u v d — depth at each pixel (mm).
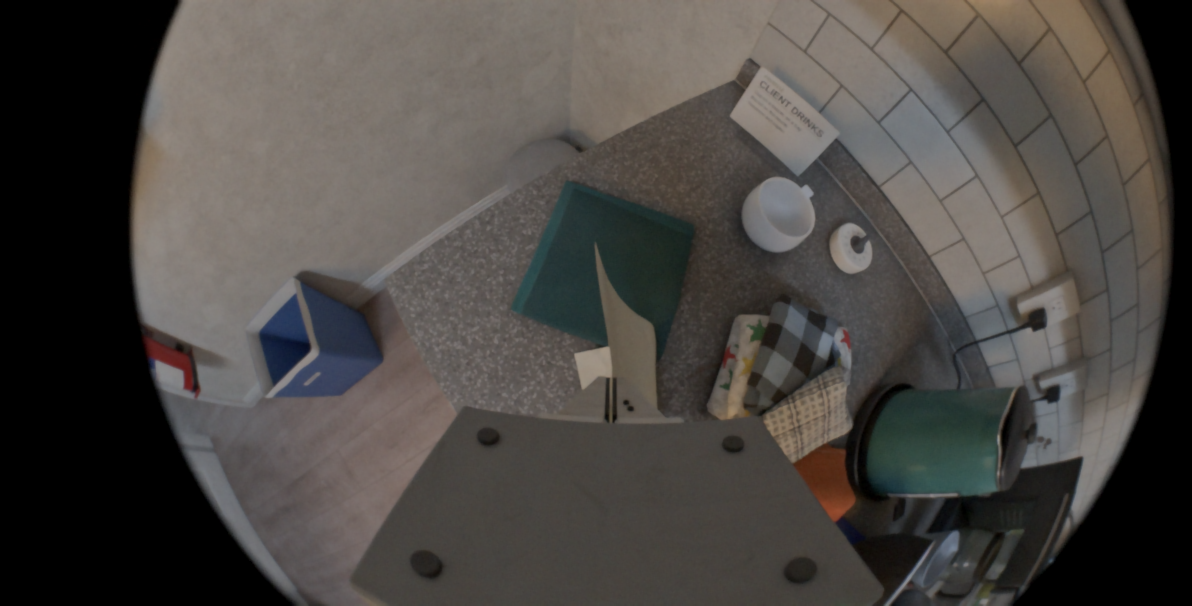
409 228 936
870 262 391
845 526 241
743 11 444
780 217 404
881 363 356
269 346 480
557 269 312
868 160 420
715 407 277
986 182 270
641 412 109
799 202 380
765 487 55
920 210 382
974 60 213
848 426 258
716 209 398
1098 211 104
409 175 779
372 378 842
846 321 372
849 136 426
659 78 694
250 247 368
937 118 297
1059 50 95
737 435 77
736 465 65
